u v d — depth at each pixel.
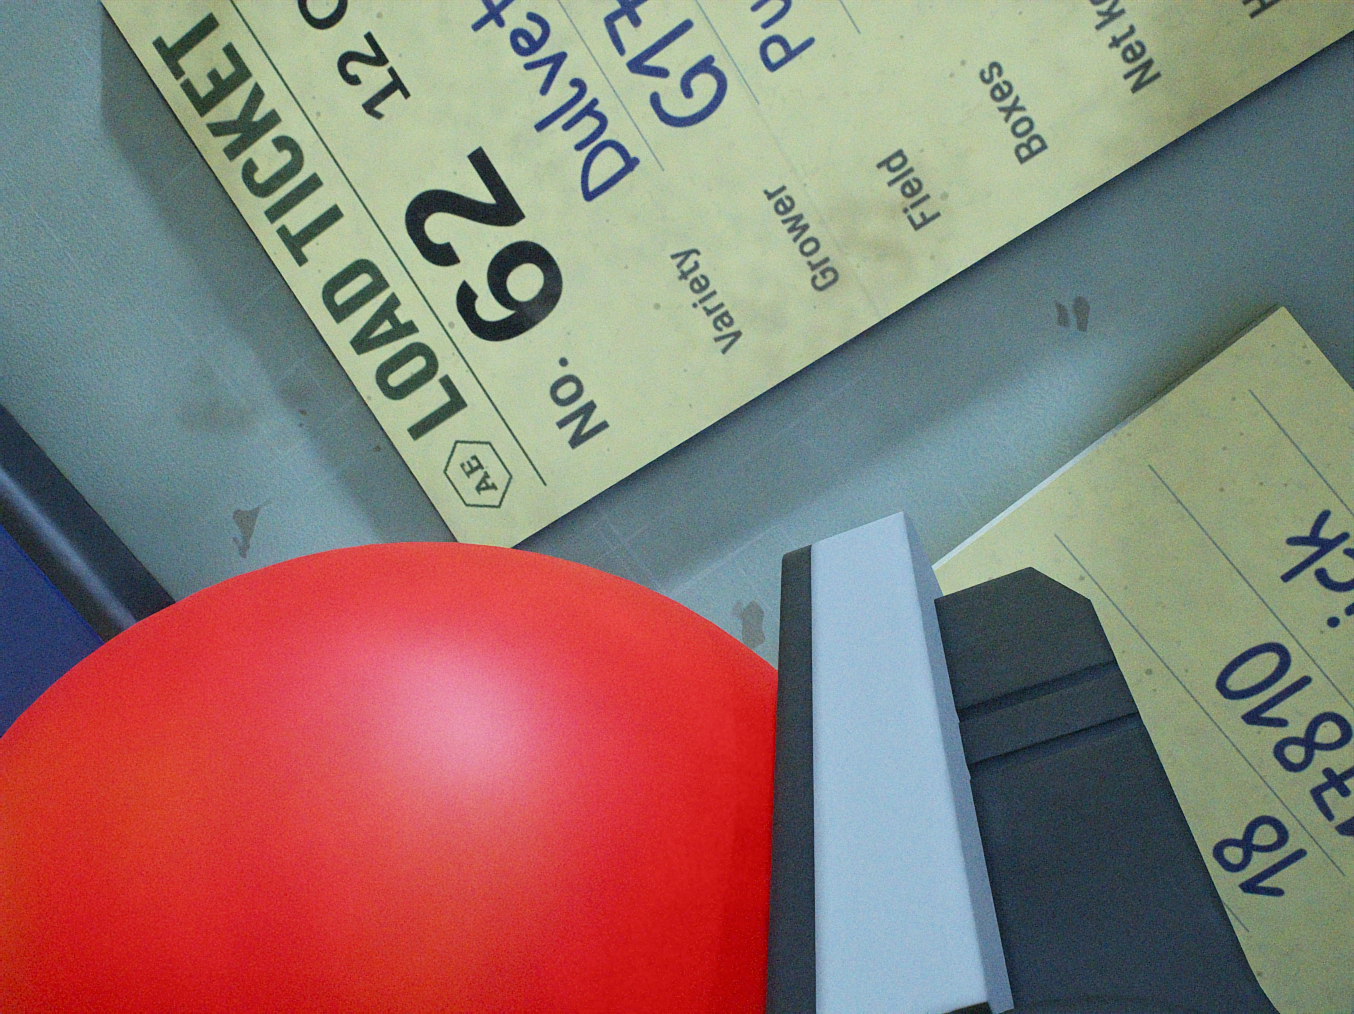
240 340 0.207
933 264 0.177
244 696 0.058
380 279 0.195
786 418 0.191
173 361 0.210
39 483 0.212
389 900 0.052
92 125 0.203
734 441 0.194
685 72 0.178
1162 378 0.179
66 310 0.212
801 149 0.177
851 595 0.060
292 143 0.192
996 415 0.185
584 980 0.053
